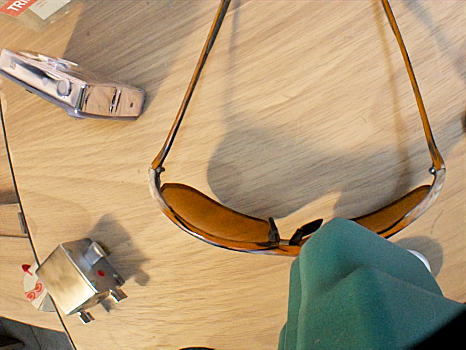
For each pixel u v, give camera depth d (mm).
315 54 191
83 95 186
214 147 202
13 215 467
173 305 176
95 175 233
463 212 124
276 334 142
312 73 189
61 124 261
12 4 252
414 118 155
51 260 195
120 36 257
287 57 198
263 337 144
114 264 205
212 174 197
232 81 209
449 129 144
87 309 200
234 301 162
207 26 227
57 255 194
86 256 198
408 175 147
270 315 149
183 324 168
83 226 225
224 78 212
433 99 153
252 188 184
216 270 175
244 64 209
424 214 135
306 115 183
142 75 239
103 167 232
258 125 194
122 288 195
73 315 203
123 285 196
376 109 167
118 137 234
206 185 196
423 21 167
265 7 213
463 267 110
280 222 170
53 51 286
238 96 205
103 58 259
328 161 170
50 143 261
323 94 183
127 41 253
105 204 223
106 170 230
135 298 189
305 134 180
